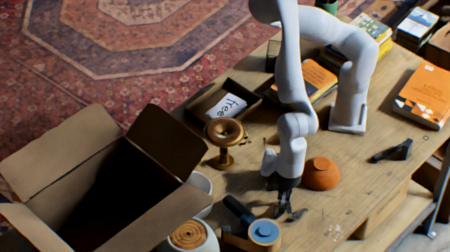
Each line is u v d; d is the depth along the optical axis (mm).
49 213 2346
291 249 2393
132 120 3732
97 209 2467
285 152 2276
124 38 4093
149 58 4001
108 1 4279
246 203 2500
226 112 2734
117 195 2502
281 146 2279
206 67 3966
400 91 2825
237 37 4110
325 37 2336
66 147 2330
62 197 2351
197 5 4268
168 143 2341
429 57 3566
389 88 2834
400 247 3305
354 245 3043
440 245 3314
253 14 2194
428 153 2644
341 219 2467
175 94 3844
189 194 2240
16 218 2128
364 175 2579
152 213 2207
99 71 3936
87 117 2379
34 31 4117
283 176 2334
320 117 2739
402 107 2729
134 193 2509
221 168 2579
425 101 2749
